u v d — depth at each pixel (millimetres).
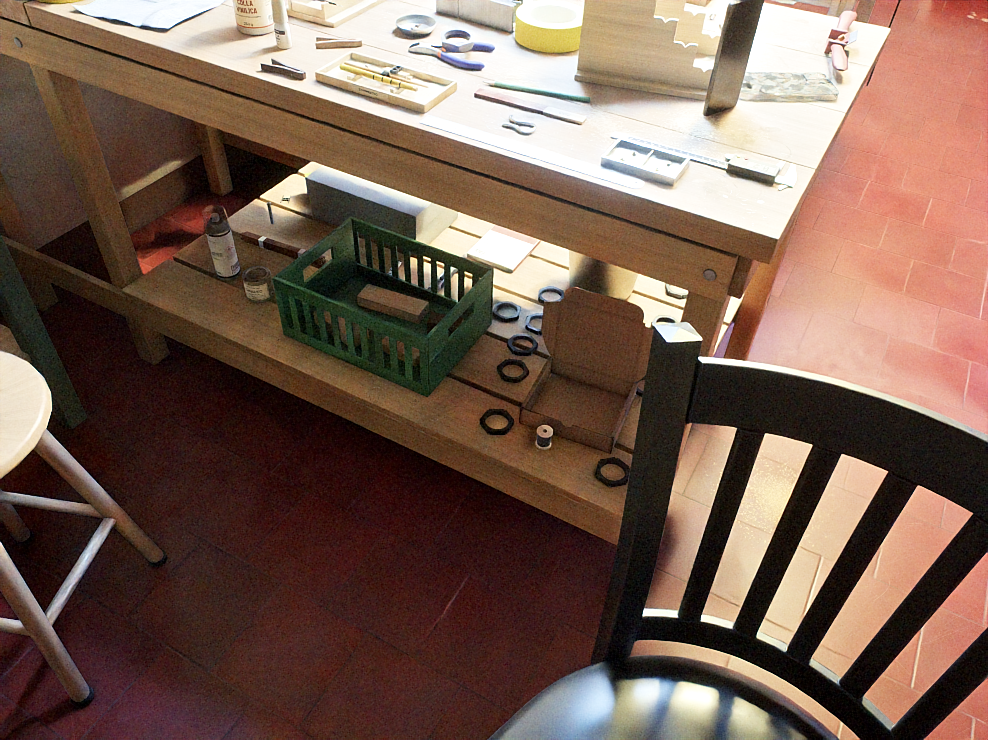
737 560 1623
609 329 1499
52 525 1623
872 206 2612
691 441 1849
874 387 2001
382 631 1483
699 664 714
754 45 1334
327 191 1921
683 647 1483
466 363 1648
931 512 1729
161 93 1309
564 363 1602
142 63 1295
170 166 2386
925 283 2321
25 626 1247
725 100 1146
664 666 707
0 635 1453
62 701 1373
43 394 1173
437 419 1533
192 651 1443
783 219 958
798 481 586
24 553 1575
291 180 2130
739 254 965
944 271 2367
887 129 3003
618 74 1206
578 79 1211
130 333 2041
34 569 1550
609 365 1557
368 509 1678
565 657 1460
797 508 596
